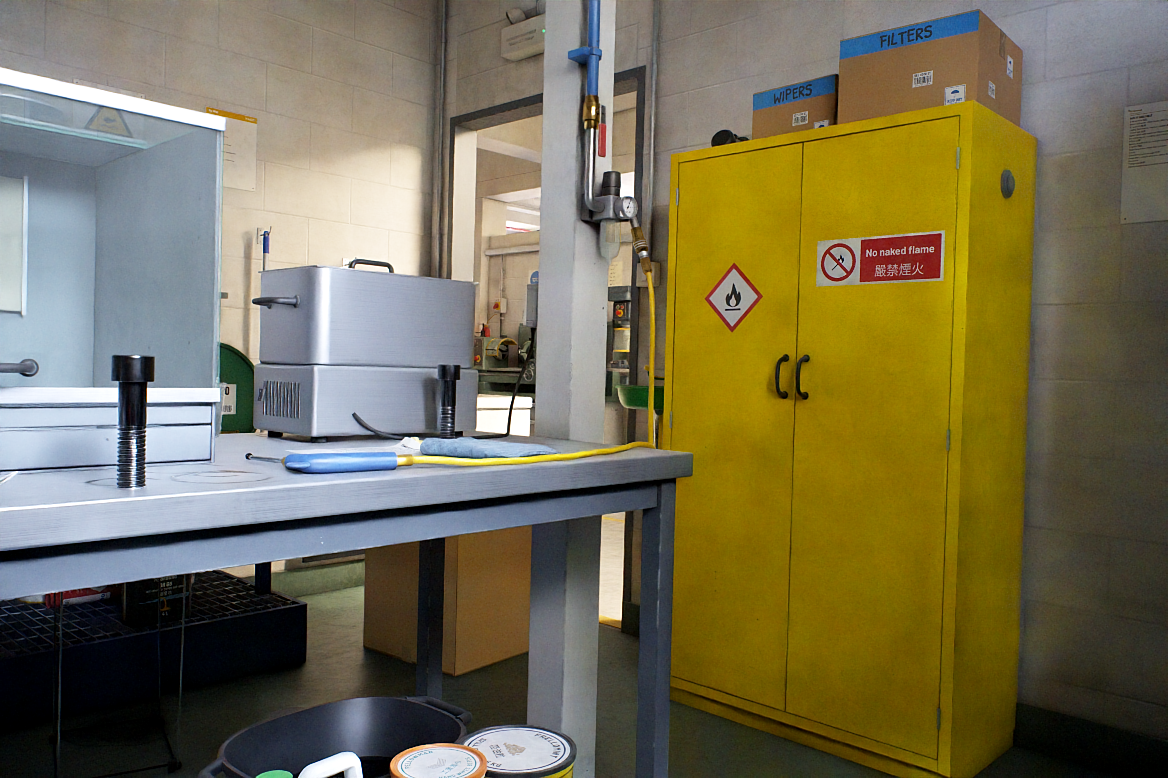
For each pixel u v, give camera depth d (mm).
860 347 2345
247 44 3654
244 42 3645
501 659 3105
